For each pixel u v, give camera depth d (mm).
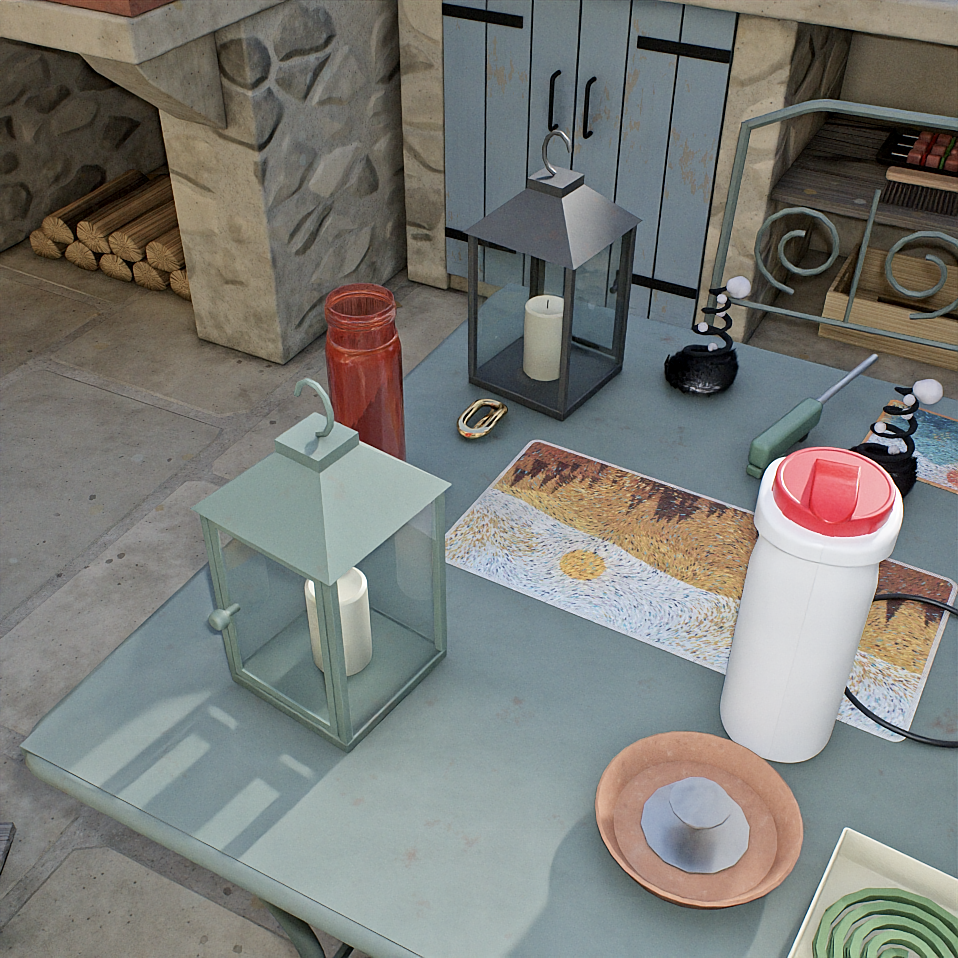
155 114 3486
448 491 1152
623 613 1016
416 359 2712
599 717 925
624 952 767
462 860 821
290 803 859
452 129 2683
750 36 2239
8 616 2043
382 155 2791
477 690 947
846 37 2647
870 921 769
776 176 2426
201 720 920
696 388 1282
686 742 882
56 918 1582
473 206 2777
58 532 2217
